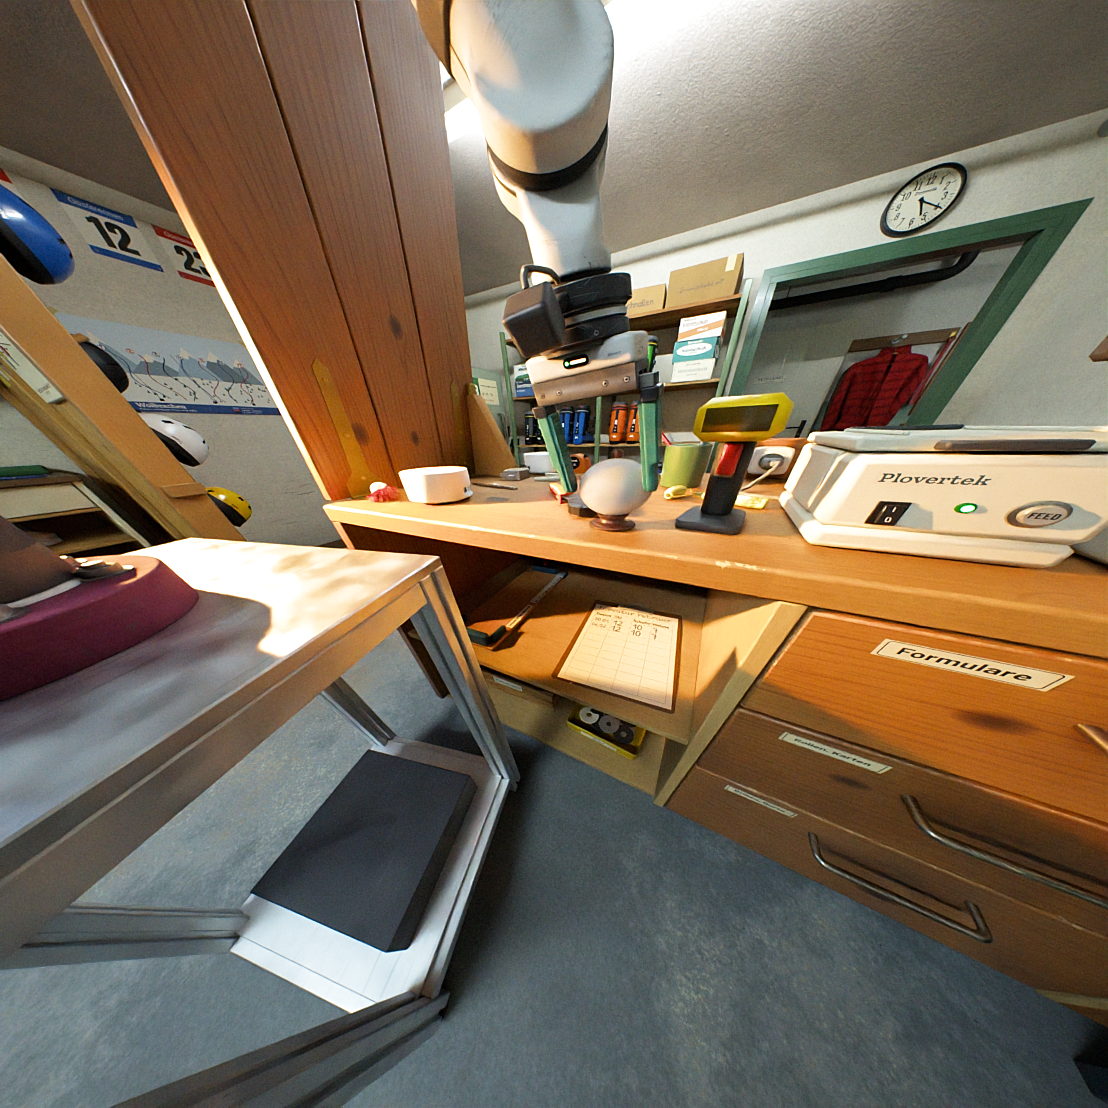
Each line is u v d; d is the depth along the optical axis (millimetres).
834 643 244
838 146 1138
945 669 217
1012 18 788
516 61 114
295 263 370
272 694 169
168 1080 421
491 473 779
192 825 700
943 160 1200
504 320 134
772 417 222
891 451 232
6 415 1156
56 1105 407
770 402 219
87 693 151
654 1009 461
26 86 864
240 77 291
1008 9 770
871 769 307
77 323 1230
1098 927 298
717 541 287
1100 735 192
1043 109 1025
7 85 861
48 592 175
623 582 906
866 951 505
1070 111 1035
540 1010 463
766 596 243
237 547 352
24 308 697
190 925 410
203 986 493
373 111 379
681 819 682
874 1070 412
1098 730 194
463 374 652
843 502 232
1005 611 180
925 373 2184
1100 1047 422
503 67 115
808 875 518
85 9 227
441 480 441
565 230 150
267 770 812
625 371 191
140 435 882
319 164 357
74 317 1221
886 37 818
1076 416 1057
